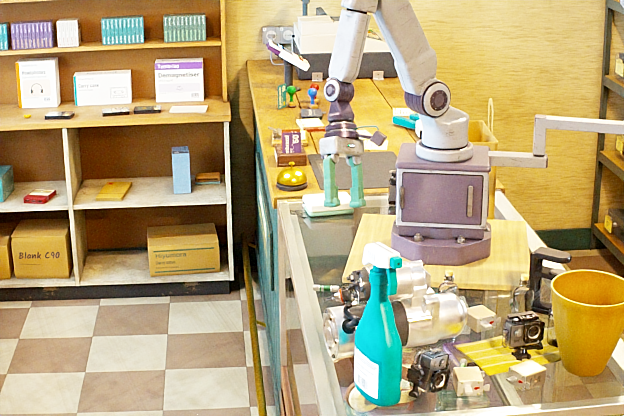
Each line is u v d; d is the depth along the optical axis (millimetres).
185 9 4370
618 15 4575
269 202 3415
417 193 2234
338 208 2585
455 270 2213
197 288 4450
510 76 4620
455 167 2204
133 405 3565
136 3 4340
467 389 1722
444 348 2430
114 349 3972
